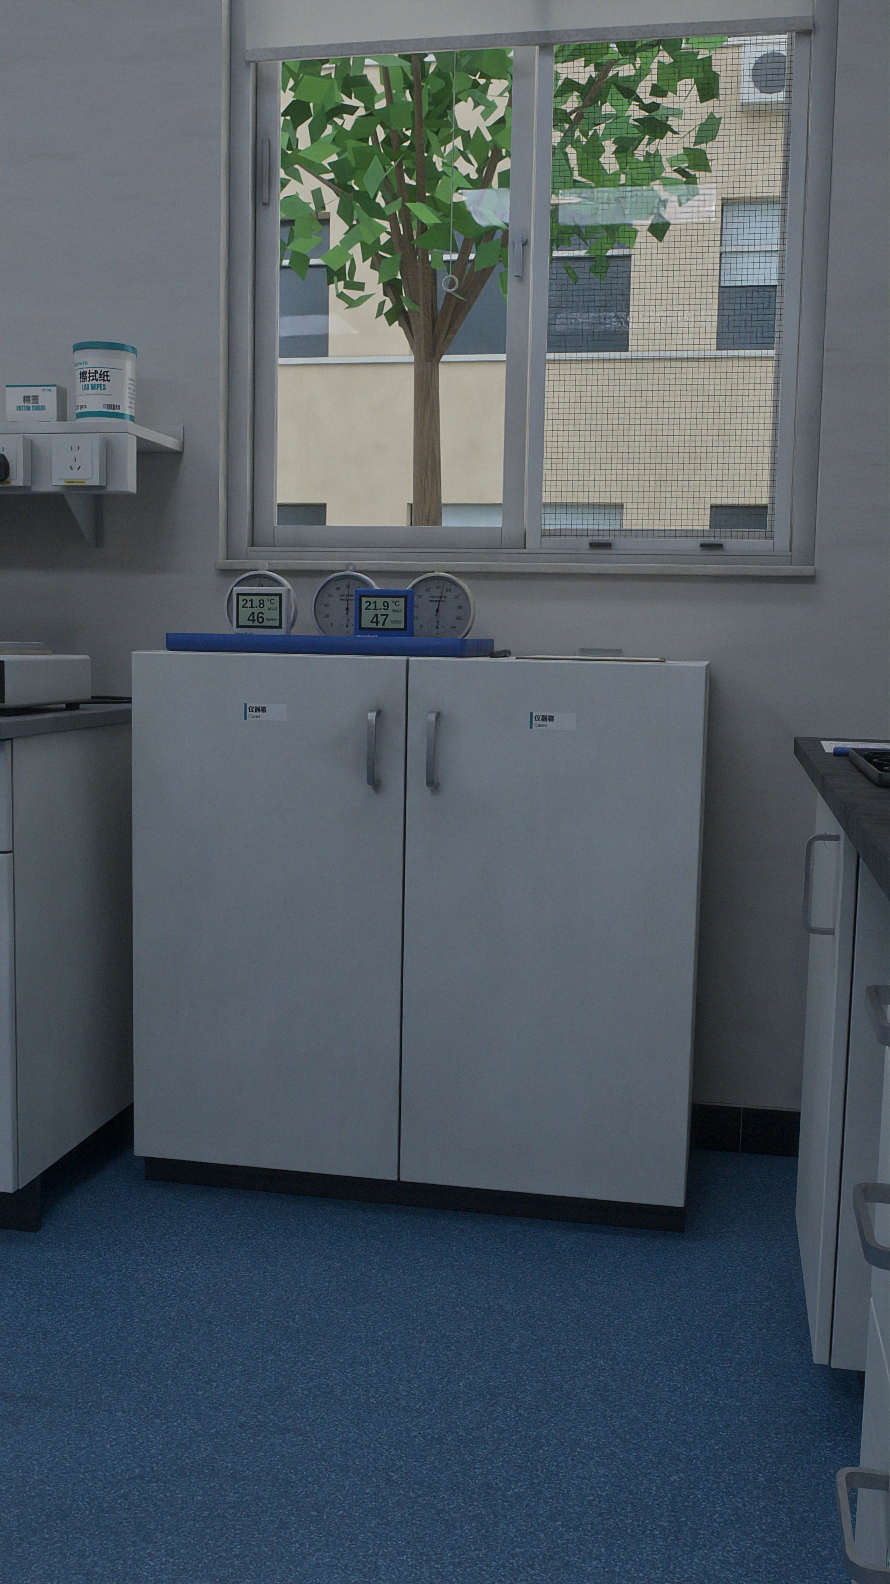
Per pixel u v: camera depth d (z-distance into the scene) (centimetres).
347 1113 227.9
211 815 227.1
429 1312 196.2
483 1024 222.0
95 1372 178.1
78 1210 228.2
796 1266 213.0
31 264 270.0
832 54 242.9
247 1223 224.7
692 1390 176.8
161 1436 164.1
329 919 225.1
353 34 257.2
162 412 268.0
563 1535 147.3
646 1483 156.8
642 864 214.6
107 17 262.1
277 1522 148.5
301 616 267.0
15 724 204.1
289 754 223.5
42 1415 167.9
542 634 258.6
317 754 222.6
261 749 224.3
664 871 214.0
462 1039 222.9
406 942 223.0
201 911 229.1
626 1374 180.4
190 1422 167.2
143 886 230.6
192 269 264.0
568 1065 220.0
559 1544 145.8
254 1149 231.7
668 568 250.1
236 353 268.7
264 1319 193.1
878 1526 103.1
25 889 211.3
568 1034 219.5
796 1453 163.2
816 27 242.9
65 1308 194.8
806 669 250.2
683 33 245.8
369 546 271.1
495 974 220.8
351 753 221.5
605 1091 219.3
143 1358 181.8
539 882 217.9
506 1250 216.8
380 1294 201.3
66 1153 253.2
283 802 224.5
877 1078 160.6
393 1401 172.9
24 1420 166.7
